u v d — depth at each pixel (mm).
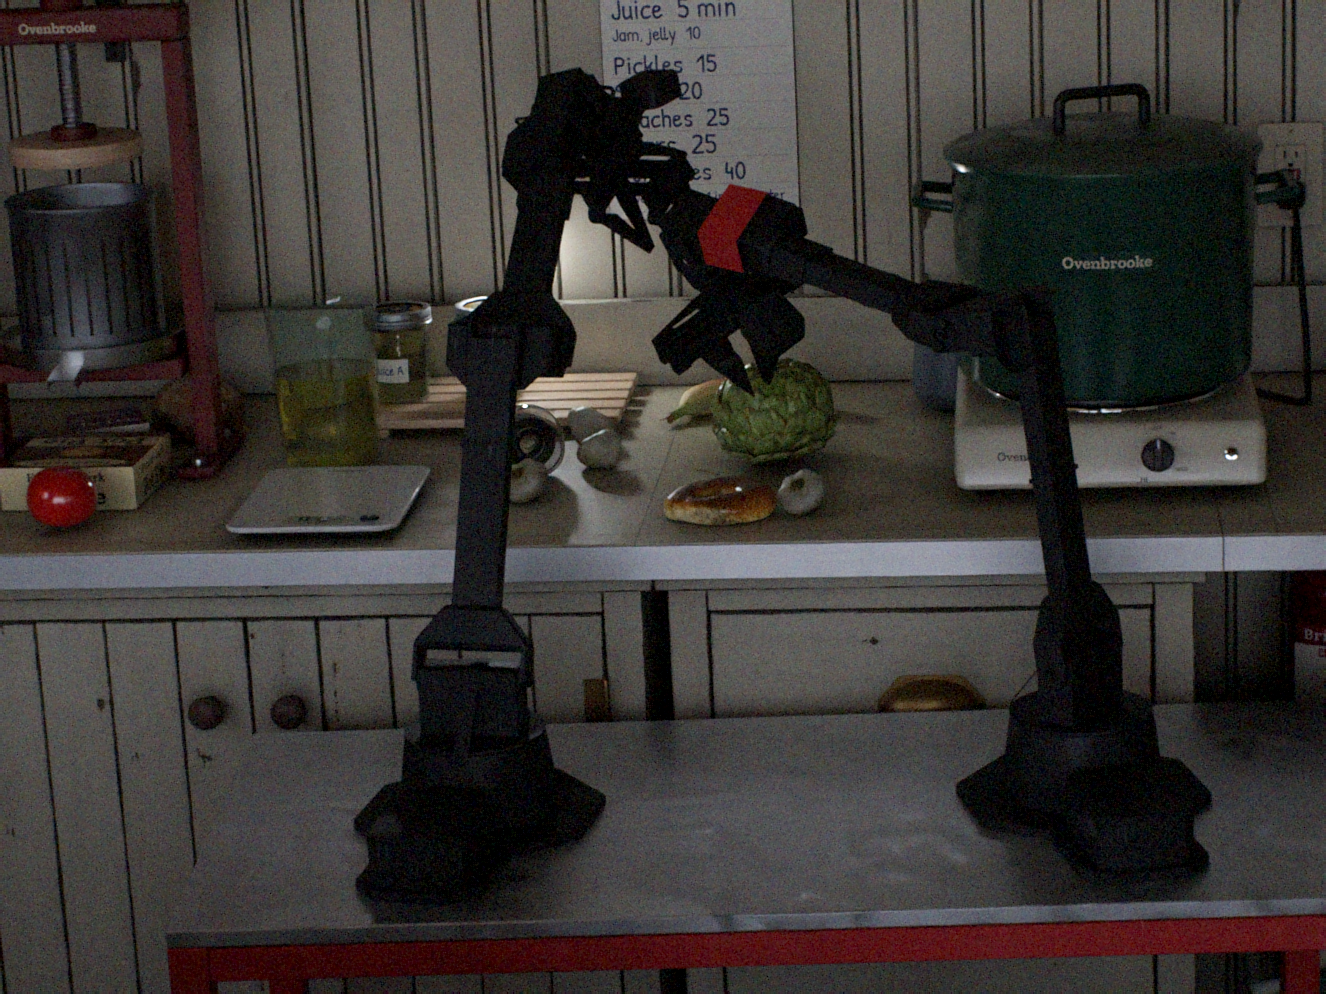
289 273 3803
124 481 3371
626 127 3214
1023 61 3657
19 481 3385
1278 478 3299
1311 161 3651
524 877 2805
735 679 3248
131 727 3323
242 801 3009
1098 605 2882
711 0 3669
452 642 2905
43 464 3391
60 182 3800
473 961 2729
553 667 3263
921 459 3428
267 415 3733
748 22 3672
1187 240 3227
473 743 2887
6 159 3799
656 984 3345
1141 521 3178
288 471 3428
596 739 3123
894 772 3003
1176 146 3239
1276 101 3642
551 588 3229
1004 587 3197
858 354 3746
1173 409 3284
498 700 2893
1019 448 3249
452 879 2760
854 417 3605
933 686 3217
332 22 3719
